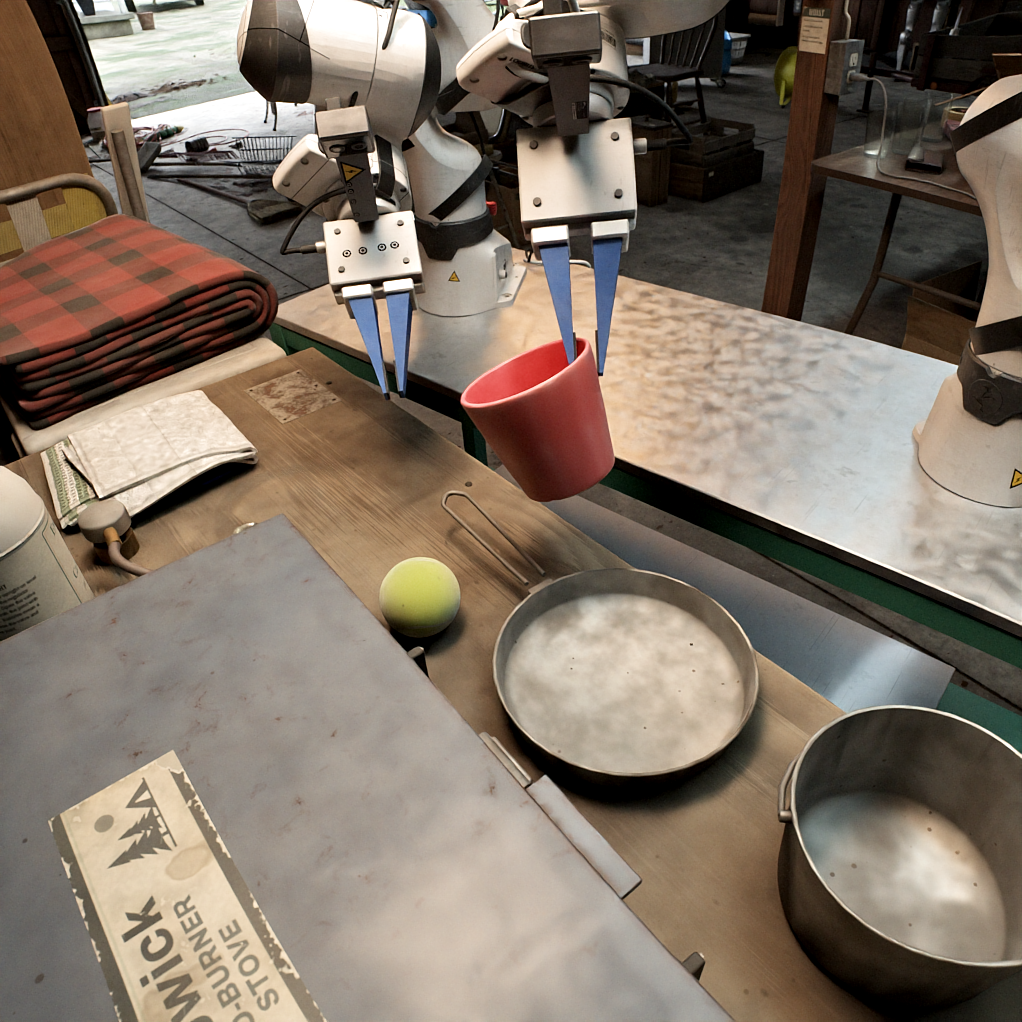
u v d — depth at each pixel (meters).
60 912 0.334
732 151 3.937
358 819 0.368
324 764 0.392
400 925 0.328
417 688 0.427
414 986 0.307
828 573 0.767
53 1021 0.300
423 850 0.354
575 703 0.563
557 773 0.521
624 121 0.549
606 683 0.575
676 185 3.978
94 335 0.947
